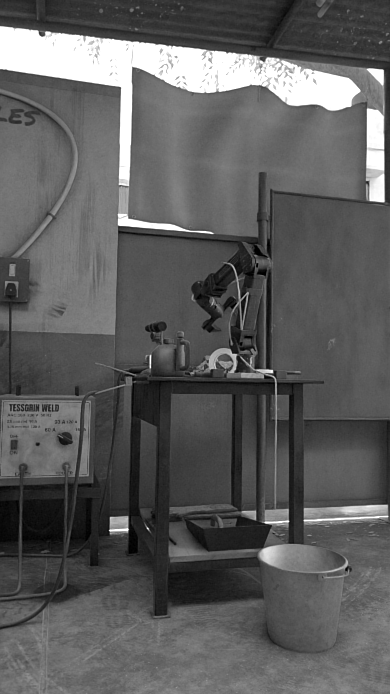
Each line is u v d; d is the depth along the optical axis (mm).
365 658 1433
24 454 2098
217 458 2744
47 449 2120
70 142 2619
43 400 2129
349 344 2812
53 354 2529
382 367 2851
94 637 1526
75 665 1373
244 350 1803
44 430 2122
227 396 2781
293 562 1677
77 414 2157
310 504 2828
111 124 2675
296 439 1813
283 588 1468
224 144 2937
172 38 2761
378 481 2959
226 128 2924
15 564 2121
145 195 2810
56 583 1618
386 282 2893
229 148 2960
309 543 2468
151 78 2840
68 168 2607
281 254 2753
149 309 2712
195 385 1744
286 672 1356
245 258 1756
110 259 2627
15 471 2085
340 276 2827
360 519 2928
